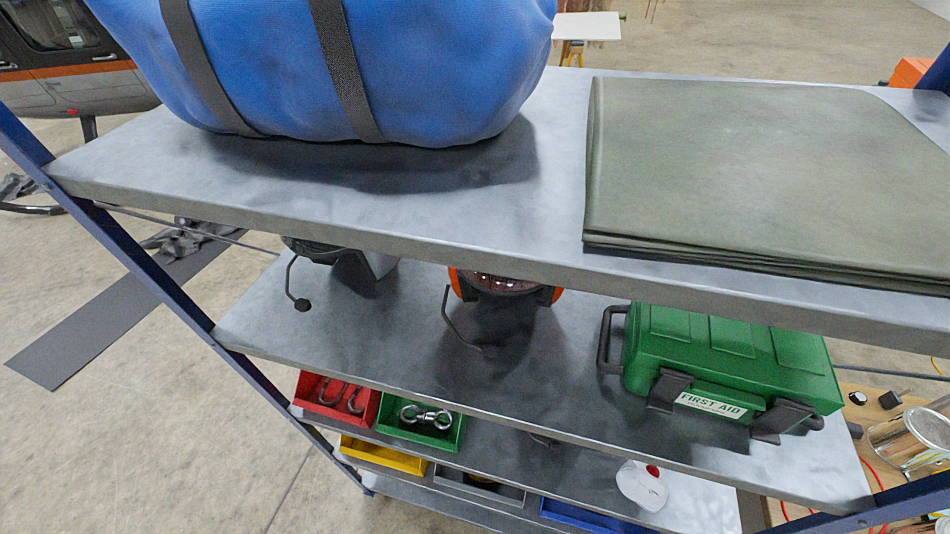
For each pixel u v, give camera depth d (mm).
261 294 858
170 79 451
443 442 941
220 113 452
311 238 426
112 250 589
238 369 869
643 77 632
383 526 1648
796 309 309
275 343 766
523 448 987
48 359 2285
